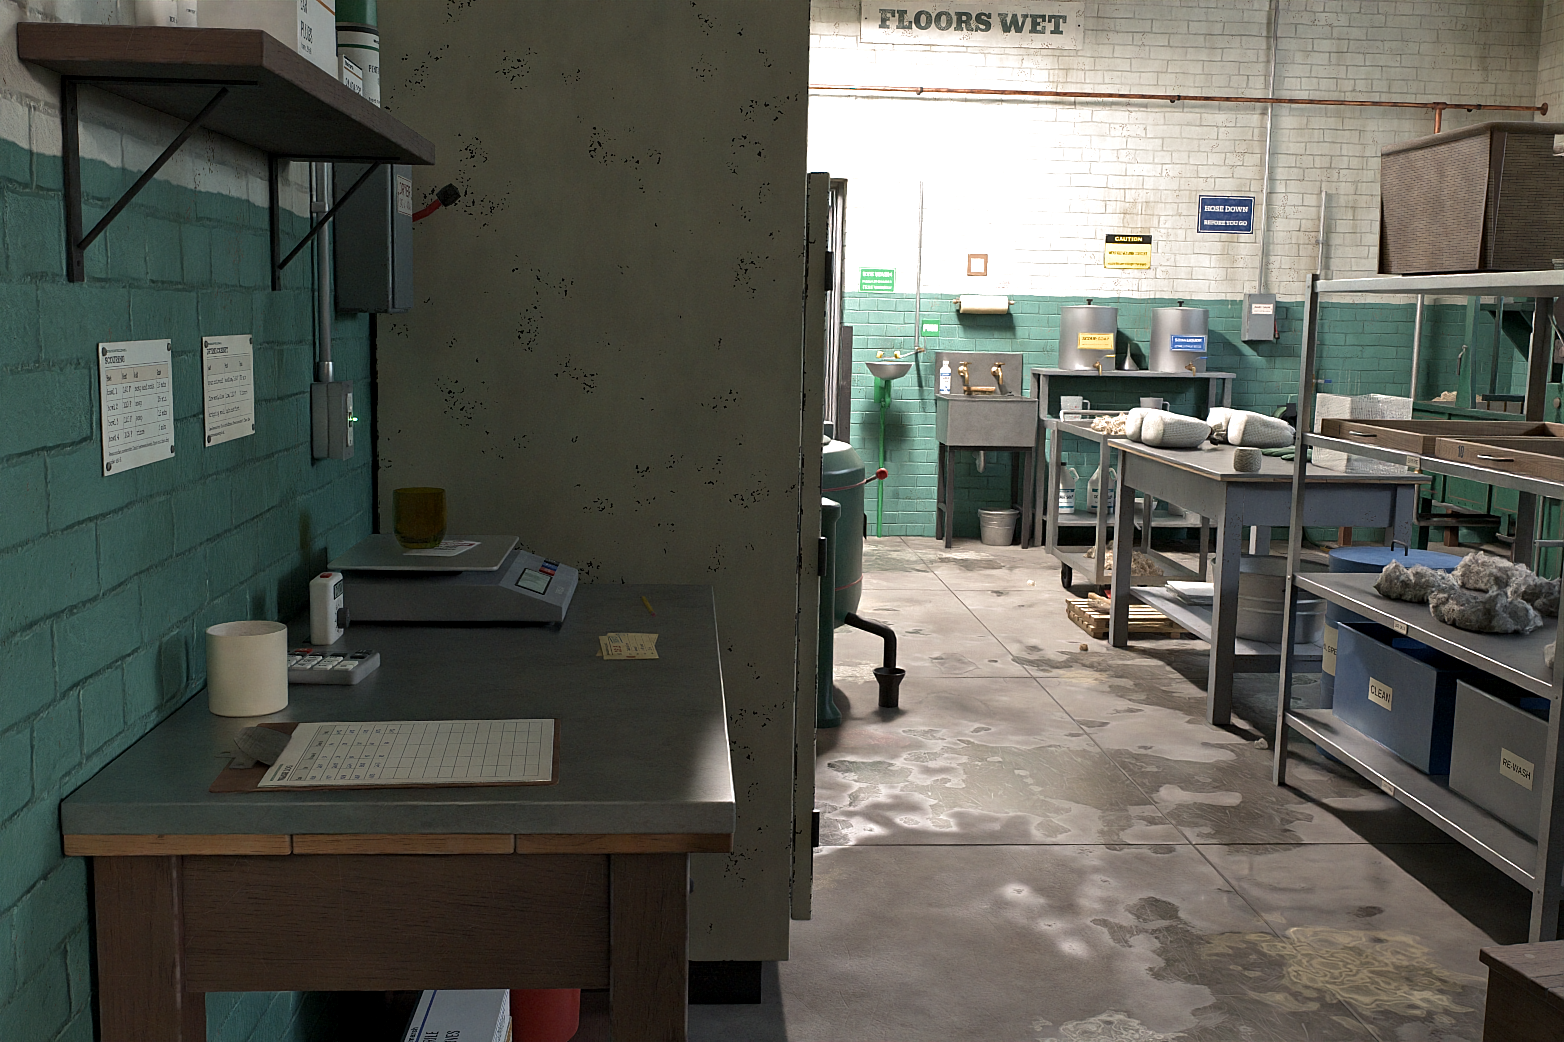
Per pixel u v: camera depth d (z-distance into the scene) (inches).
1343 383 358.92
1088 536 359.93
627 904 56.16
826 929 128.58
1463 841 130.88
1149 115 347.36
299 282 85.52
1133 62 345.49
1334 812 162.12
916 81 342.90
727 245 105.47
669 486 107.50
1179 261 352.40
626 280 105.35
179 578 65.60
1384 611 147.03
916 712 199.27
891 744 184.23
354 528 100.73
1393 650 154.05
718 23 103.40
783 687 110.04
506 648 77.72
